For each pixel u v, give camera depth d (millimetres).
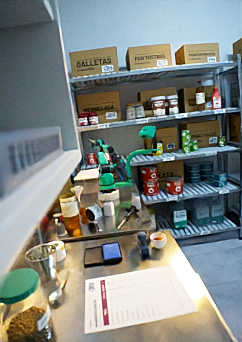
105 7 2218
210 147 2264
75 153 525
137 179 2643
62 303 646
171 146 2305
